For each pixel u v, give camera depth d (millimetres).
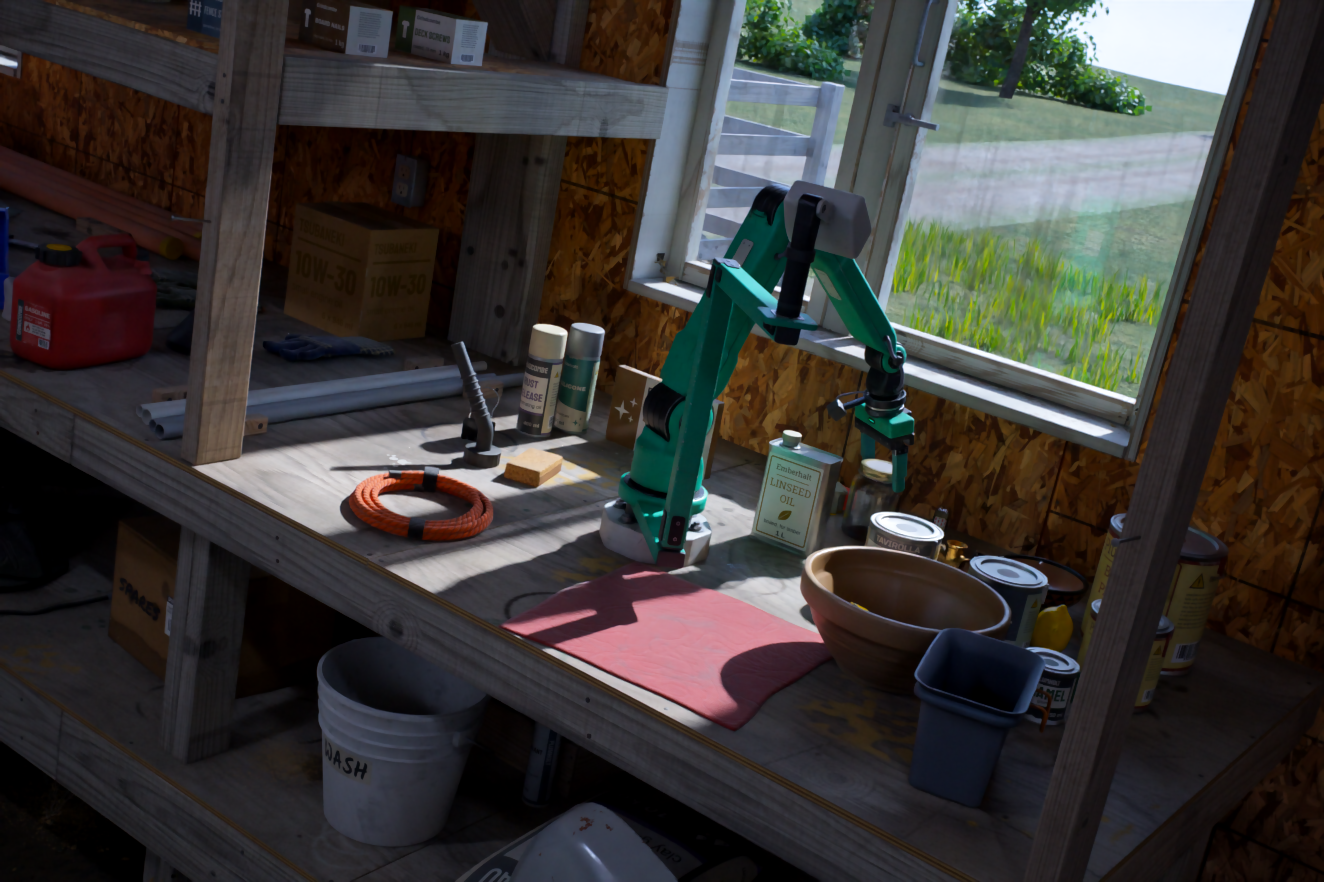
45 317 2728
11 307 2772
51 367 2760
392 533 2329
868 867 1795
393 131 3559
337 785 2506
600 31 3175
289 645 2932
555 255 3322
